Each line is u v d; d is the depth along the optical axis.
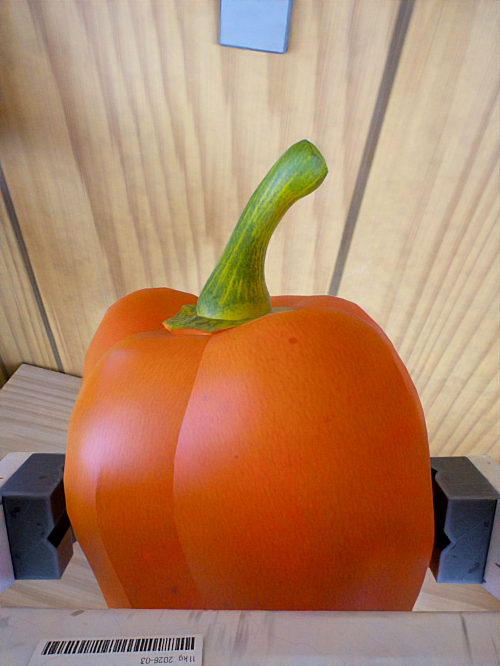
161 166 0.196
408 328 0.224
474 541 0.079
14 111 0.195
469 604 0.227
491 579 0.079
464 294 0.204
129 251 0.232
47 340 0.298
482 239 0.185
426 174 0.173
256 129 0.176
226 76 0.166
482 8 0.137
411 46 0.147
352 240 0.199
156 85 0.174
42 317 0.283
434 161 0.169
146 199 0.209
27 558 0.081
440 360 0.233
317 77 0.160
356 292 0.217
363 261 0.205
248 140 0.180
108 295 0.257
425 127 0.162
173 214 0.211
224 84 0.168
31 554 0.080
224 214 0.205
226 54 0.161
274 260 0.215
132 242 0.228
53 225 0.232
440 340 0.224
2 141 0.206
